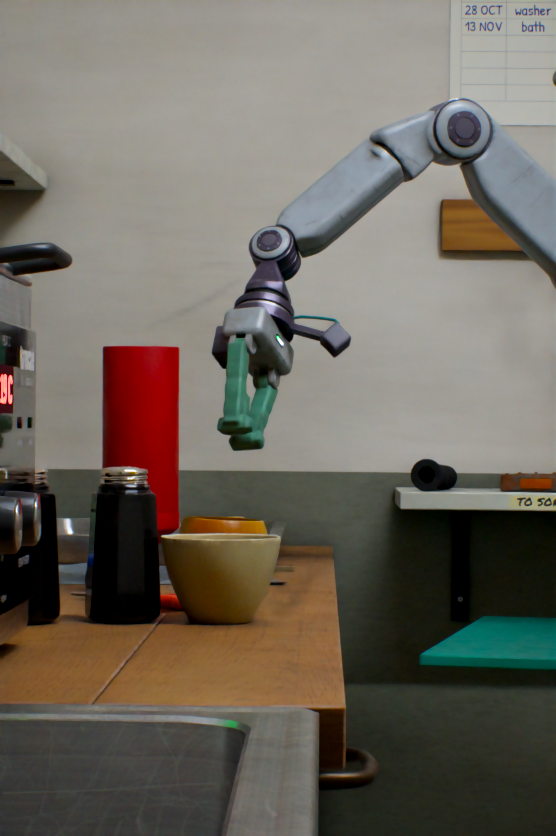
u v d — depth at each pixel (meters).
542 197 2.478
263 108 3.094
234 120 3.095
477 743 3.081
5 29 3.103
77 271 3.099
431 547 3.084
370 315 3.089
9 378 1.528
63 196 3.100
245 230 3.093
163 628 1.824
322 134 3.092
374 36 3.091
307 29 3.093
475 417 3.084
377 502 3.086
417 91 3.089
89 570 1.877
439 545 3.084
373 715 3.084
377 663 3.085
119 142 3.098
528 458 3.082
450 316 3.086
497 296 3.084
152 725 1.286
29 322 1.658
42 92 3.101
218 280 3.094
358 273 3.089
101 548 1.862
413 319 3.087
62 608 2.010
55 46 3.101
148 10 3.098
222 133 3.095
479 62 3.085
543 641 2.511
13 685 1.422
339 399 3.089
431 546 3.084
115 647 1.667
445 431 3.085
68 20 3.101
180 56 3.097
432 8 3.089
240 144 3.094
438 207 3.087
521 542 3.081
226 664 1.557
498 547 3.082
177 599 2.003
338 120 3.091
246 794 1.017
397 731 3.083
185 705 1.336
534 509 2.862
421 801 3.082
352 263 3.090
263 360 2.359
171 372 2.289
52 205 3.100
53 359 3.099
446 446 3.085
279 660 1.586
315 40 3.093
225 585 1.849
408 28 3.090
